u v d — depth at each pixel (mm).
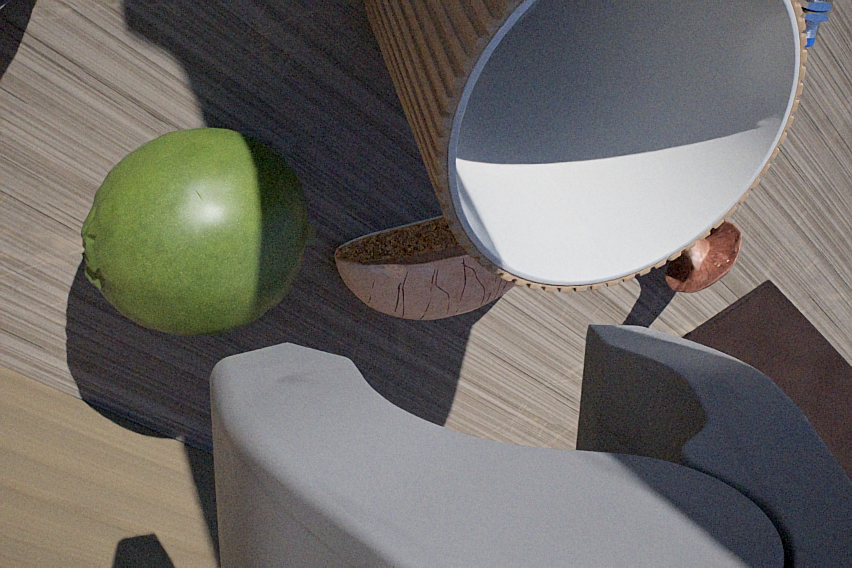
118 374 390
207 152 306
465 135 314
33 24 297
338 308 410
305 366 190
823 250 503
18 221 335
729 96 289
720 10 281
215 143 310
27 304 356
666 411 185
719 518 135
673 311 488
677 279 447
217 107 338
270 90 341
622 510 136
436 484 142
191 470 412
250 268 307
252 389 178
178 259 298
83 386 387
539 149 320
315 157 364
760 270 494
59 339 370
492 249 267
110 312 371
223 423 168
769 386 175
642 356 192
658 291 475
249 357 202
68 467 354
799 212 478
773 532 131
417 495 139
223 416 169
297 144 358
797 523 133
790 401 169
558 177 311
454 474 144
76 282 358
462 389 466
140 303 307
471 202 279
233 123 343
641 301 474
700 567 124
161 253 297
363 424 158
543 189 307
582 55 334
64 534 327
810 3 379
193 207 297
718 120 293
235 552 171
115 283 304
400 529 131
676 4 299
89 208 342
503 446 152
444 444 152
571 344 475
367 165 374
